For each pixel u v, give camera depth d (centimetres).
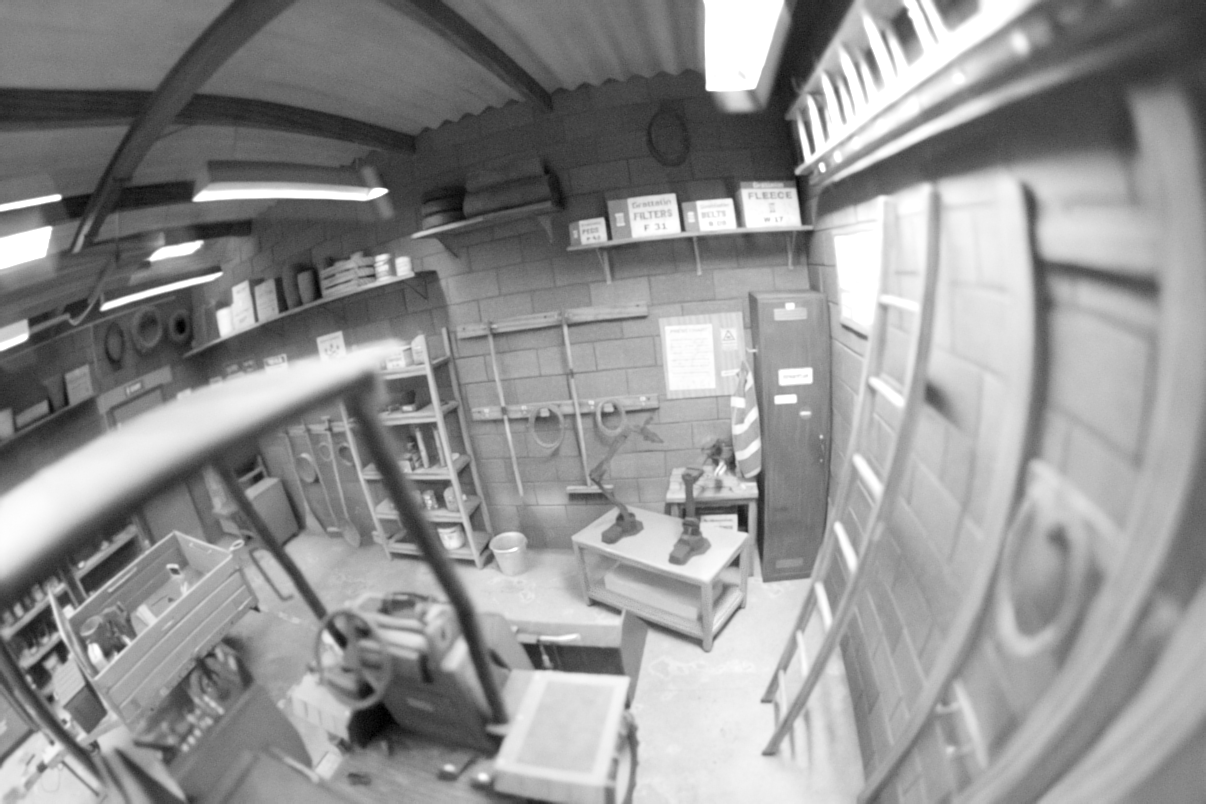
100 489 22.8
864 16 71.9
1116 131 19.0
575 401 327.7
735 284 293.3
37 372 139.4
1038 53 24.5
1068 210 41.3
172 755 47.8
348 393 76.7
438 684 131.2
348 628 134.3
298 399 59.0
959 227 87.5
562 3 153.1
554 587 328.7
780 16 164.2
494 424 354.4
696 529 253.6
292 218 333.3
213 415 45.7
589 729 135.1
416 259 326.3
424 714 141.0
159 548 227.0
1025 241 55.3
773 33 186.7
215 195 140.3
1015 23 23.5
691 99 258.6
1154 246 19.3
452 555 359.2
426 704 137.5
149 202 146.1
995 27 28.1
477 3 138.0
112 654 120.6
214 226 292.1
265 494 387.2
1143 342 27.5
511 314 326.2
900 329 144.8
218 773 59.3
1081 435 48.0
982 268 80.8
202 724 66.5
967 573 93.5
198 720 67.9
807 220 257.5
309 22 102.1
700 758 173.2
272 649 248.6
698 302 301.9
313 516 420.4
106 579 211.6
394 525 407.8
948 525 109.4
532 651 202.8
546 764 120.4
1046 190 46.0
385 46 149.3
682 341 309.8
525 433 352.2
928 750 86.4
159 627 139.7
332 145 259.2
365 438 85.7
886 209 126.3
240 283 365.5
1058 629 41.5
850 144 151.8
